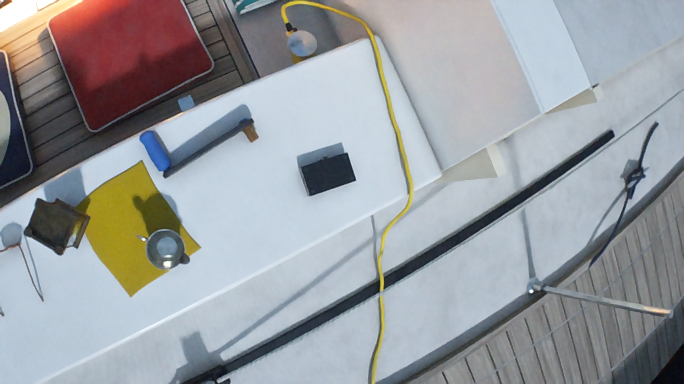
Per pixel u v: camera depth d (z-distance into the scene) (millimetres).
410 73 1098
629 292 2706
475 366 2294
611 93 1733
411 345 1405
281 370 1279
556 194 1602
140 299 941
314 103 1074
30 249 865
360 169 1103
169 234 955
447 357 1425
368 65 1118
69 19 1070
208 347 1219
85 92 1089
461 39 866
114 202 931
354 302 1339
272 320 1277
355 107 1104
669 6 945
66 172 900
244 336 1251
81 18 1081
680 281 2943
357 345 1351
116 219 931
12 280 846
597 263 2593
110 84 1110
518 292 1536
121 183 937
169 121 974
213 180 1000
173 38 1162
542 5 779
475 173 1063
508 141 1538
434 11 896
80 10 1080
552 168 1599
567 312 2504
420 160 1152
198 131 992
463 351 1422
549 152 1597
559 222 1604
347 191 1092
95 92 1097
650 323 2799
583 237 1644
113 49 1112
